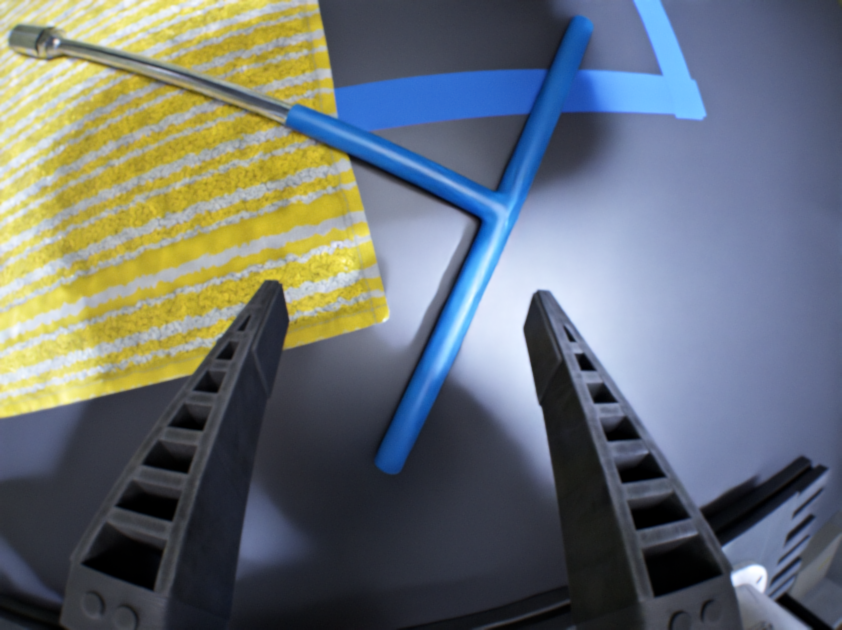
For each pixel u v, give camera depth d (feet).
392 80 0.617
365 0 0.595
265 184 0.597
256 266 0.607
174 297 0.594
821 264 0.782
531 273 0.674
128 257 0.577
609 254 0.688
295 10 0.570
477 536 0.709
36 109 0.511
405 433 0.610
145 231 0.578
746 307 0.745
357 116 0.616
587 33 0.603
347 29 0.598
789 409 0.804
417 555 0.699
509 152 0.651
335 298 0.626
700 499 0.780
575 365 0.280
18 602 0.579
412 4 0.606
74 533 0.610
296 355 0.641
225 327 0.609
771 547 0.668
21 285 0.546
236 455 0.245
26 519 0.588
